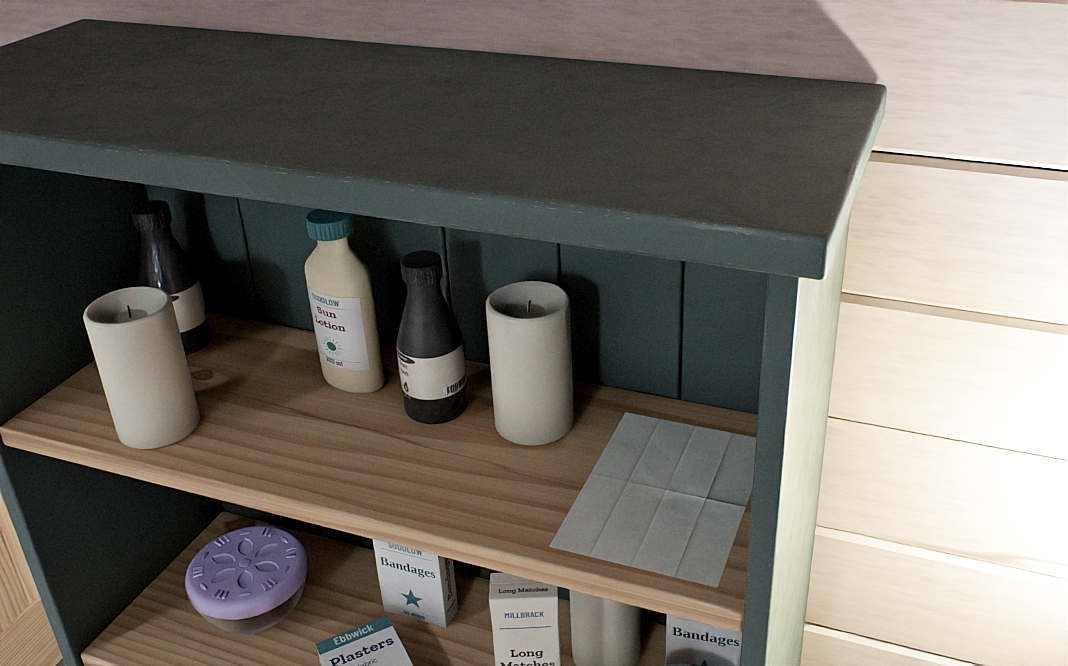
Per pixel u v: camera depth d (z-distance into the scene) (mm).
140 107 739
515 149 648
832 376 873
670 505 799
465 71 795
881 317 833
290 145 665
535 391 841
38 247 926
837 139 649
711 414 902
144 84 787
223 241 1031
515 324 812
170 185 673
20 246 907
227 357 1004
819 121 678
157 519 1129
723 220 550
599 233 575
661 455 853
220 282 1059
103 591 1068
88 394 954
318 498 817
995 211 761
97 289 998
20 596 2577
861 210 797
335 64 820
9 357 914
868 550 944
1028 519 871
